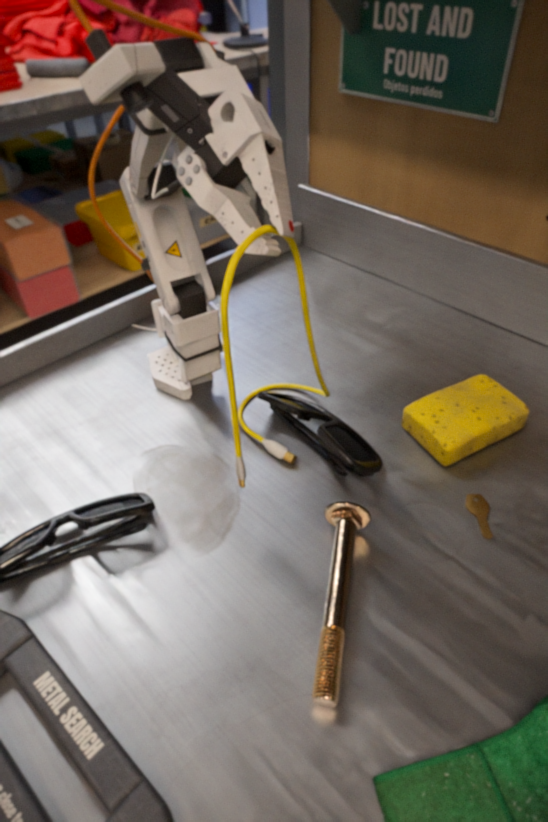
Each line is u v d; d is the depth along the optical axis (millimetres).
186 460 575
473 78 627
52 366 704
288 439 595
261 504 530
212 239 2451
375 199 809
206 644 429
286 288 838
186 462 573
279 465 567
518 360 690
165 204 546
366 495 535
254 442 593
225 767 366
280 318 776
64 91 1624
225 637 432
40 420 628
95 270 2259
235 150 361
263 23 4626
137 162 477
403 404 633
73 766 369
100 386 671
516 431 596
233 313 788
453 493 534
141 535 506
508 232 688
